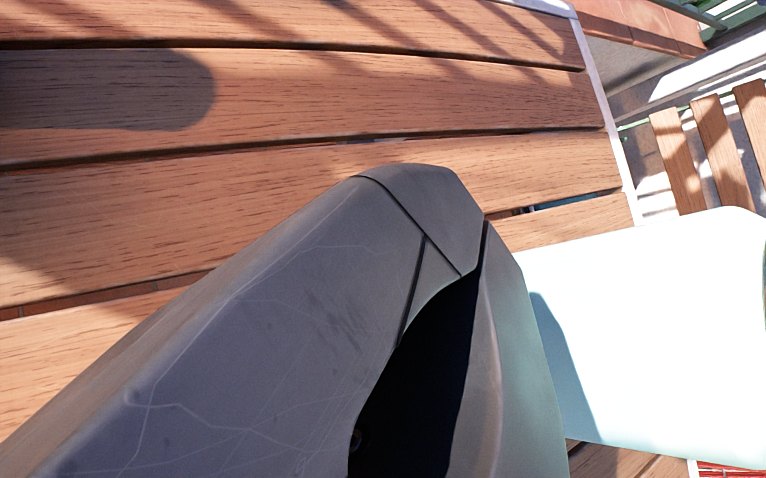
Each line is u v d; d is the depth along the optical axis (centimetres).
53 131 22.0
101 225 22.4
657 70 106.6
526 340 7.9
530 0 47.7
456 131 37.4
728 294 11.6
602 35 76.8
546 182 41.4
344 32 33.2
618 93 108.7
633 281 14.2
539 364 7.9
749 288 11.5
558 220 41.1
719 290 11.8
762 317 11.1
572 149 44.8
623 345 13.8
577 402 15.5
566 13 51.2
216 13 28.3
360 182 6.1
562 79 46.9
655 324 13.0
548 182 41.5
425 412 7.0
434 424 6.7
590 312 15.2
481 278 7.8
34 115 21.7
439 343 7.7
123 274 22.5
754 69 101.8
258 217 27.0
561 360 15.9
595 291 15.4
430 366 7.6
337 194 5.6
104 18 24.5
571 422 16.3
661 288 13.2
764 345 10.9
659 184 128.4
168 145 25.1
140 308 22.6
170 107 25.6
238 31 28.8
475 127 38.1
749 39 81.6
